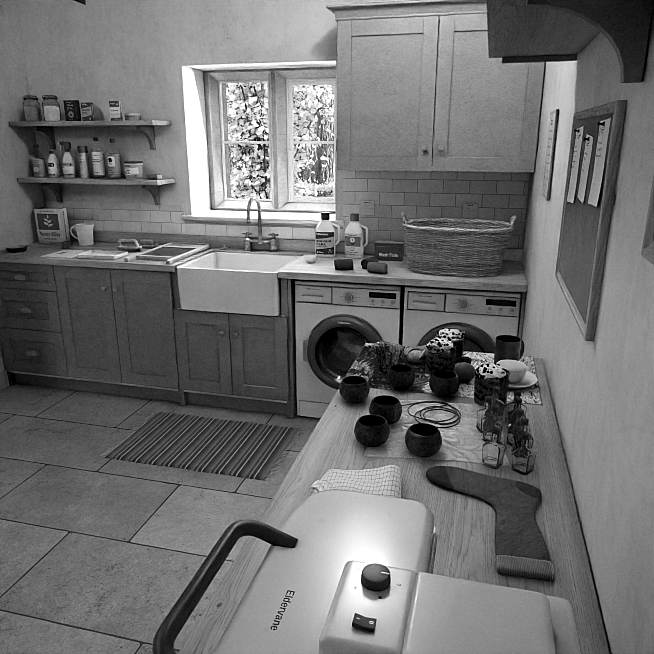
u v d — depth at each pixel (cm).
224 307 349.6
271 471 306.5
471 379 188.2
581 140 152.1
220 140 425.8
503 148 313.8
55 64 400.7
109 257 366.0
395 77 317.2
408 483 134.7
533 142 308.6
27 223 418.7
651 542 75.8
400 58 314.0
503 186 350.5
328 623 70.1
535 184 306.0
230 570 107.7
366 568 76.7
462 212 359.9
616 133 110.9
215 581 230.6
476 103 310.9
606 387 108.1
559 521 121.2
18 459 318.7
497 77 304.9
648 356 83.4
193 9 367.3
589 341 127.6
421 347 208.0
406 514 96.7
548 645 66.9
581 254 139.1
